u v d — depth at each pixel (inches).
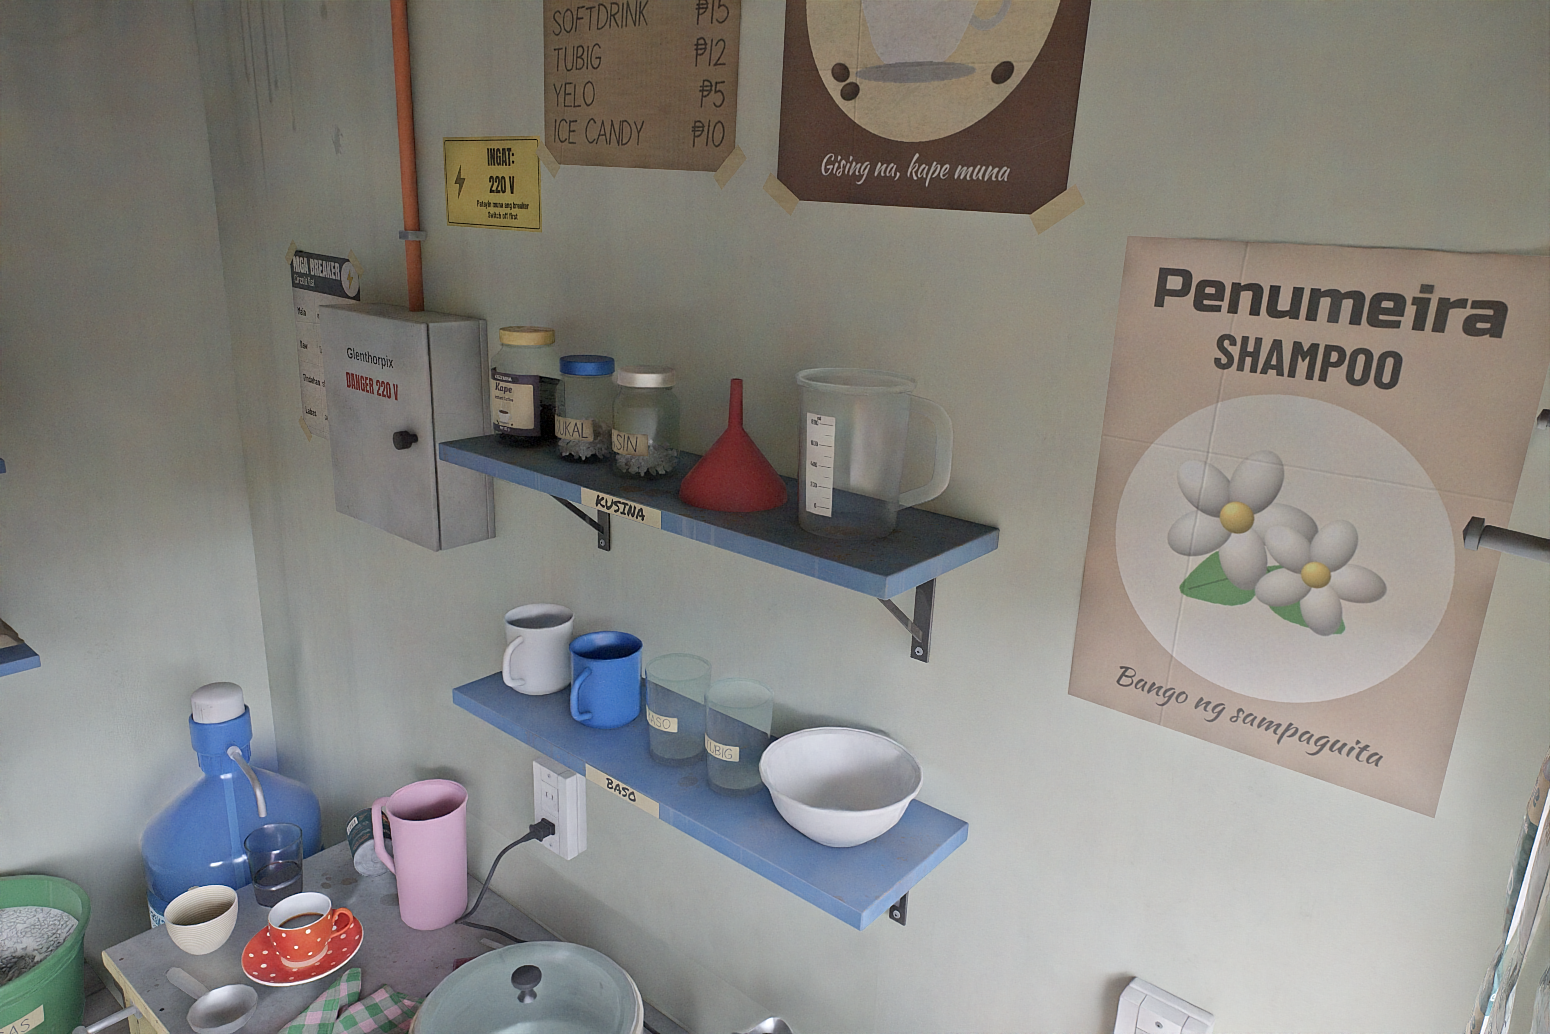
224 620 75.89
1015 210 33.07
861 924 33.88
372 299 59.12
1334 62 26.80
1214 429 30.49
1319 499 29.03
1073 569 34.33
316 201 60.98
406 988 54.98
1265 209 28.51
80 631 68.58
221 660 76.34
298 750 78.44
